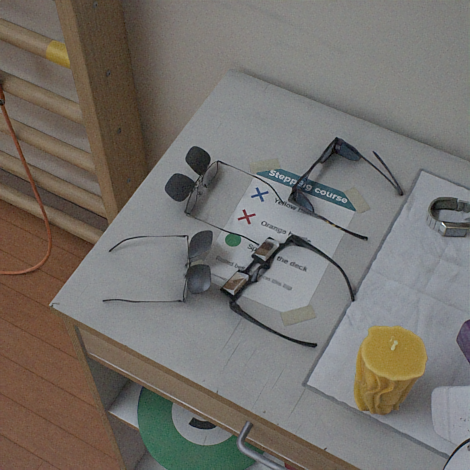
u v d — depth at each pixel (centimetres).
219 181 118.6
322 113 124.7
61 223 189.1
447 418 64.9
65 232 209.8
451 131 119.2
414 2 105.6
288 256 111.4
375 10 109.8
